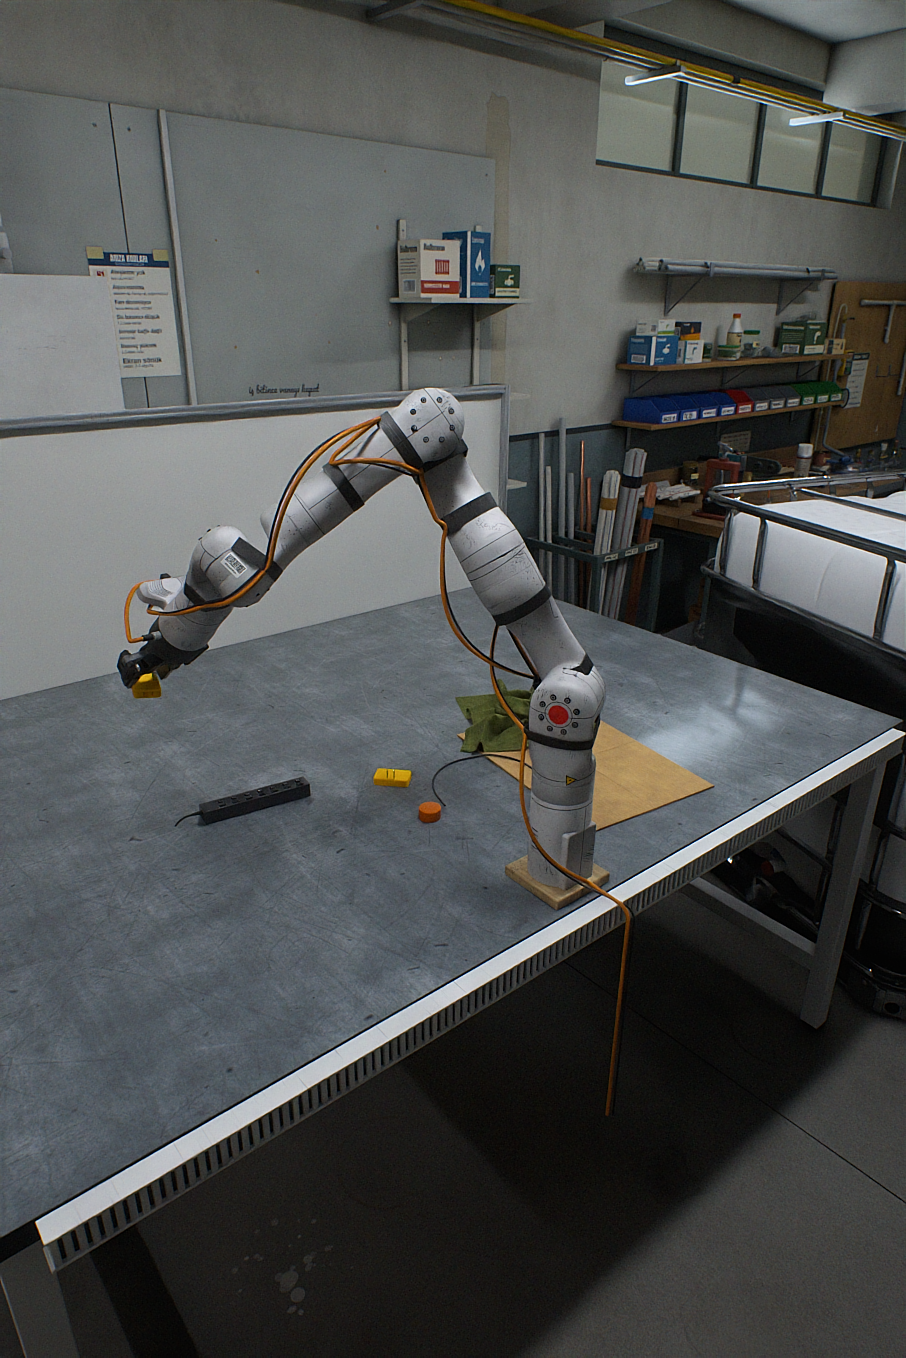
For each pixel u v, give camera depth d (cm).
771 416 447.2
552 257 316.6
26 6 193.0
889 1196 179.6
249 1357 151.5
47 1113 95.1
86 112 205.1
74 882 132.7
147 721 183.5
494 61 275.7
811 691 200.0
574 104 301.9
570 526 359.8
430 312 286.7
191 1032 105.7
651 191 339.8
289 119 238.7
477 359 304.3
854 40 378.7
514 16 251.5
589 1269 165.6
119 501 195.3
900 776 204.7
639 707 191.4
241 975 114.7
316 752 171.4
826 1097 201.9
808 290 434.1
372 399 225.8
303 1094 98.6
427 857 139.3
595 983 235.5
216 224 232.7
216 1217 174.5
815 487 408.4
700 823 148.9
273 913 126.3
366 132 254.6
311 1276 164.1
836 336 457.8
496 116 282.2
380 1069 106.0
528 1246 169.6
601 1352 152.6
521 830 146.6
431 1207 176.8
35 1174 88.4
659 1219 174.8
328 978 114.3
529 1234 171.8
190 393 240.7
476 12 248.4
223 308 240.9
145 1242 169.8
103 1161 89.8
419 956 118.2
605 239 331.4
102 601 200.0
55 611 194.1
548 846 127.3
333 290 261.2
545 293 319.7
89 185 210.2
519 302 282.0
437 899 129.5
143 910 126.7
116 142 211.2
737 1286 163.0
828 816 231.5
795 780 162.6
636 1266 166.2
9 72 194.6
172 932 122.4
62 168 205.4
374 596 248.9
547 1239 170.9
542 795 124.9
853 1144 190.7
